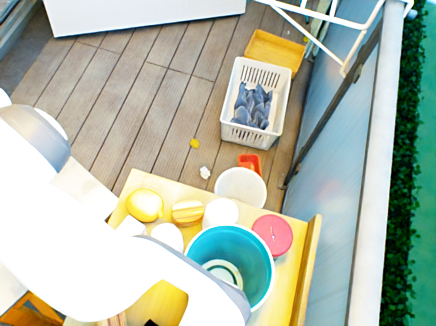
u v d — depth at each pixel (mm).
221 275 908
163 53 2339
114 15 2220
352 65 1265
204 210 992
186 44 2389
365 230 749
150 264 503
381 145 842
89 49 2300
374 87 936
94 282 433
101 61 2268
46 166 481
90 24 2219
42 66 2212
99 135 2043
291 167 1897
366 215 764
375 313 679
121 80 2219
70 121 2065
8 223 396
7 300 903
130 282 468
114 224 953
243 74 2207
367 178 807
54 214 414
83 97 2142
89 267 428
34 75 2178
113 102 2146
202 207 955
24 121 464
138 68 2270
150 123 2106
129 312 866
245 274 899
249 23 2523
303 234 987
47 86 2153
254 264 864
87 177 1061
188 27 2456
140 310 870
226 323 590
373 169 812
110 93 2171
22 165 457
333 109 1416
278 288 920
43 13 2396
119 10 2207
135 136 2060
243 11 2433
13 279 925
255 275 862
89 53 2287
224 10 2392
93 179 1059
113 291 449
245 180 1780
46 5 2074
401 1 1066
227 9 2393
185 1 2278
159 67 2288
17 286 918
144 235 537
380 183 798
